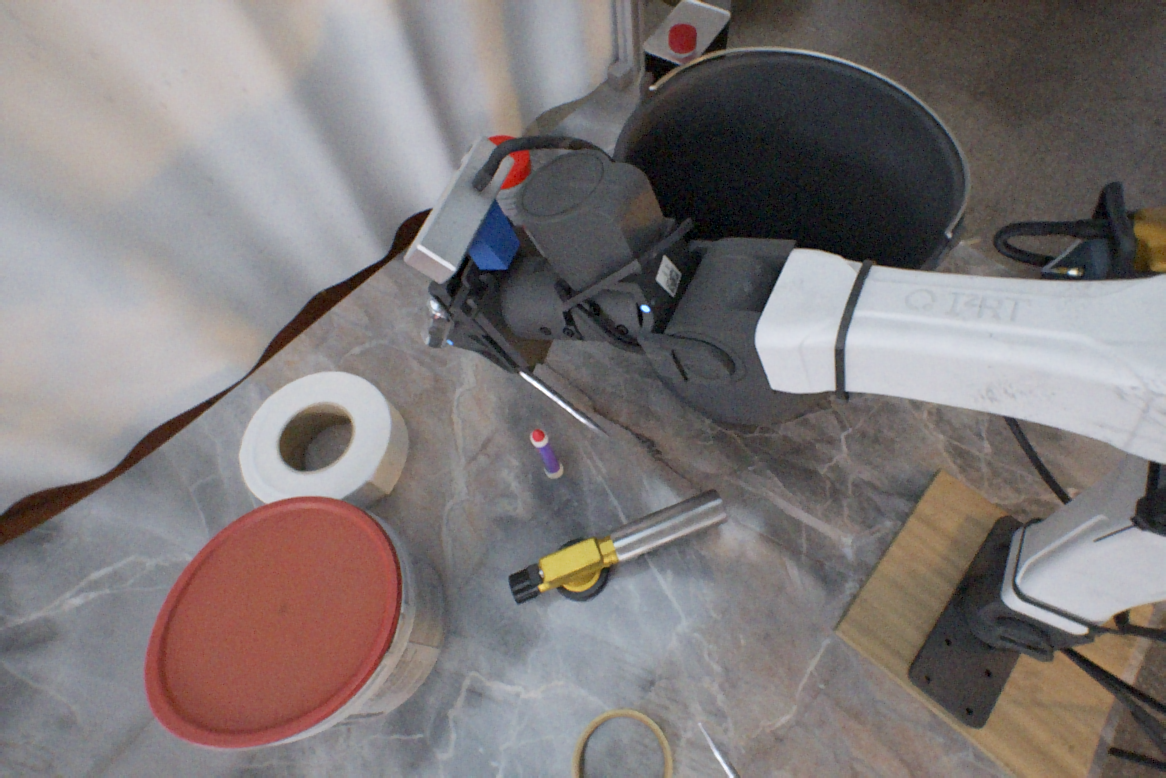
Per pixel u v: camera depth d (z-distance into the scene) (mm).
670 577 636
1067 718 565
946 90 2120
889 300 292
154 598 641
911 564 624
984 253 1816
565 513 668
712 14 734
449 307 393
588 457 695
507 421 717
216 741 457
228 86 575
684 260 370
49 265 553
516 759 569
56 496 966
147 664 481
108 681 612
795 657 601
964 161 509
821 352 306
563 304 372
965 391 288
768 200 733
